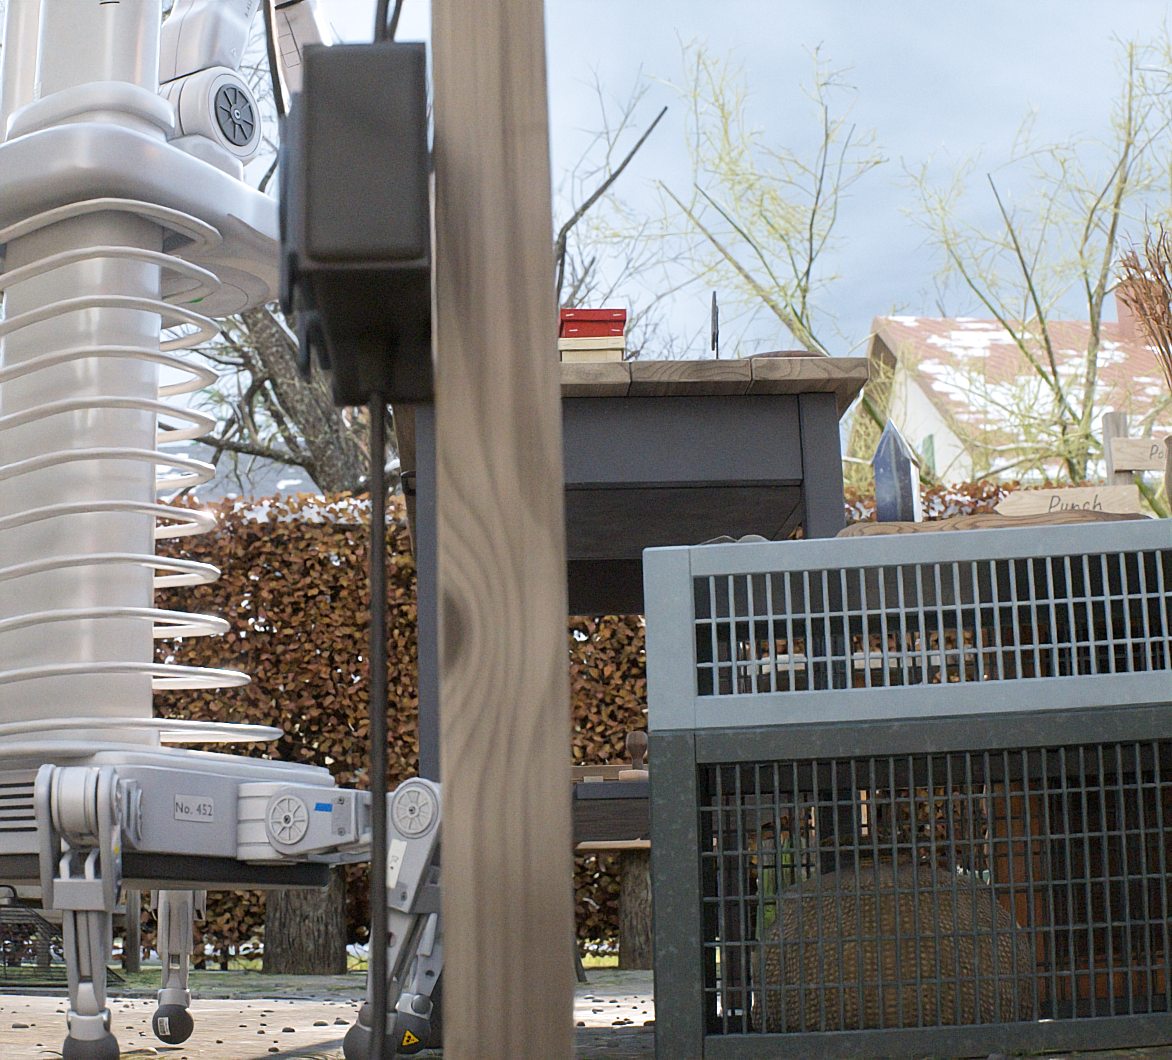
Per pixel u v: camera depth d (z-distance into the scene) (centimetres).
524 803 84.6
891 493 175.0
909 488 174.3
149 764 160.0
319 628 677.6
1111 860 197.4
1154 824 196.5
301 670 704.7
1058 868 190.4
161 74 201.1
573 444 213.5
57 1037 214.6
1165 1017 149.3
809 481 210.7
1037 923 198.4
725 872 284.0
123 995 379.6
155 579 182.6
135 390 175.4
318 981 520.1
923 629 162.4
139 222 179.4
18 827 162.6
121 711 167.4
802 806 160.1
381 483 91.2
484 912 83.5
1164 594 158.5
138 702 169.4
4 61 200.5
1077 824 198.3
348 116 84.0
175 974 202.5
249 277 192.6
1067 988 197.6
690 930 159.0
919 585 163.4
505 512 88.0
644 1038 208.0
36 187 172.2
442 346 90.1
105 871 143.1
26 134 184.7
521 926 83.3
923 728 159.3
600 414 214.2
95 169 170.6
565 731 85.4
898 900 156.5
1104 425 664.6
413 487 256.7
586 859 684.2
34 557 171.5
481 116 93.0
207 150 193.7
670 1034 157.1
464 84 93.4
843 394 214.6
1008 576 179.1
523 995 82.5
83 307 169.9
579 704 675.1
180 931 203.8
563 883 83.7
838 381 209.5
